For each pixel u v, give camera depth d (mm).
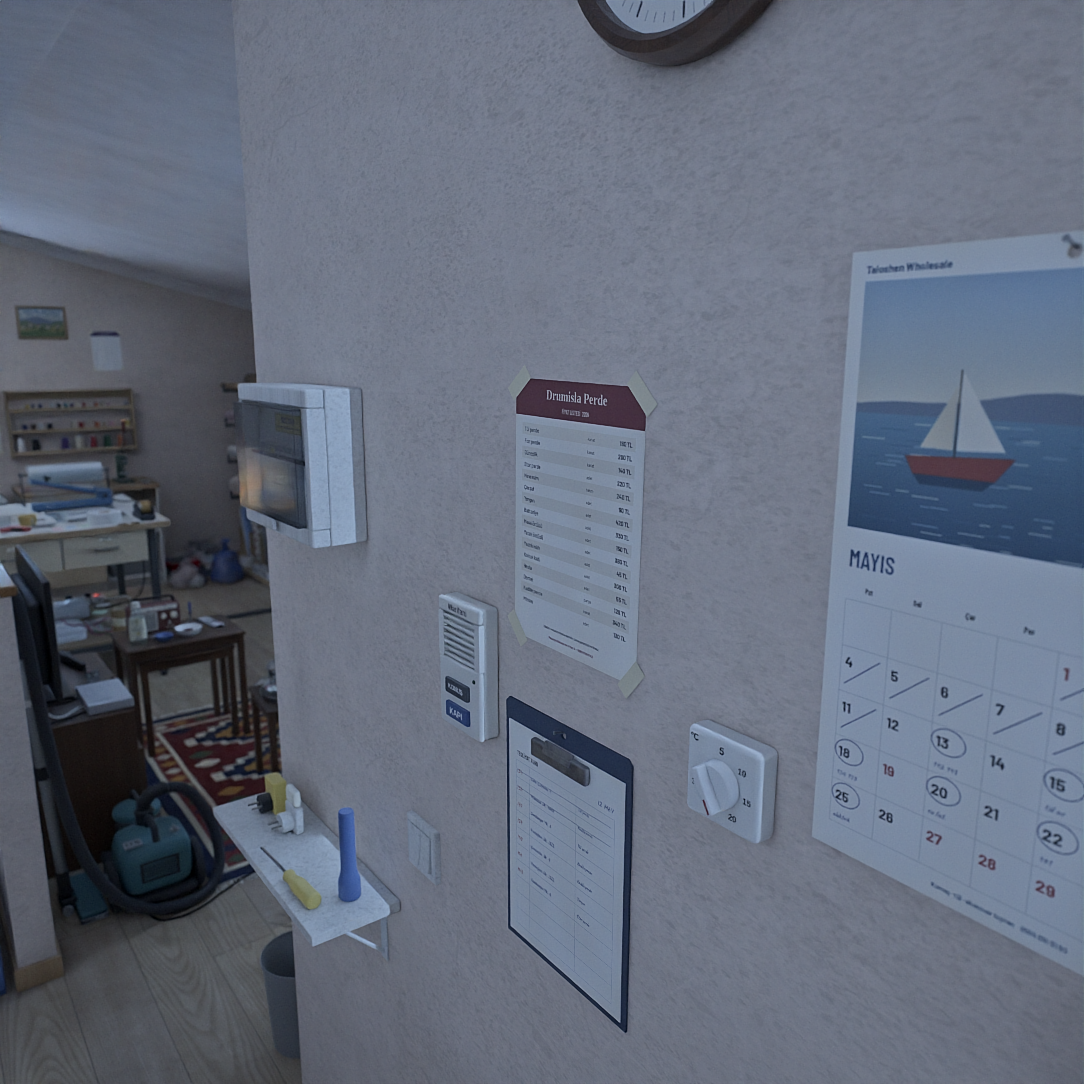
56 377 6810
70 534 4598
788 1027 785
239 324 7559
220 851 3121
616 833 940
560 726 1000
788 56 663
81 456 7004
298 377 1491
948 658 617
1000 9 541
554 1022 1096
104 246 6189
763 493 733
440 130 1052
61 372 6824
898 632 646
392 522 1279
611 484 883
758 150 695
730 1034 845
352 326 1304
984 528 585
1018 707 582
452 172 1043
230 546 7832
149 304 7114
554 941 1063
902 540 634
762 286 708
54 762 2662
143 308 7093
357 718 1470
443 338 1105
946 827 634
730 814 772
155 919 2904
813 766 727
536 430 972
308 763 1685
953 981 649
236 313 7529
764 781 745
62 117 3407
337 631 1492
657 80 770
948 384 593
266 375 1609
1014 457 564
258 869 1512
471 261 1034
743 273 721
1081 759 554
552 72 878
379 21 1134
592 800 967
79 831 2733
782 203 683
